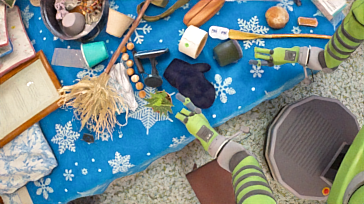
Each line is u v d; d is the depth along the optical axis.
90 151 1.047
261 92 1.001
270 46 0.996
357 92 1.545
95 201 1.684
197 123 0.659
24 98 1.032
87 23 1.085
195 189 1.203
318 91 1.573
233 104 1.001
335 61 0.653
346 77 1.556
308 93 1.589
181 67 0.989
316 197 1.290
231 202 1.178
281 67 0.986
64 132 1.066
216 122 1.034
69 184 1.047
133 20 1.025
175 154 1.649
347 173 0.652
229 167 0.641
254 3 1.016
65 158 1.058
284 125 1.341
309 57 0.729
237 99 0.998
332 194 0.688
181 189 1.628
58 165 1.060
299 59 0.744
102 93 0.990
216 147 0.633
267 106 1.605
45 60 1.074
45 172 1.035
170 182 1.641
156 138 1.020
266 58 0.782
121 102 0.974
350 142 1.289
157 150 1.032
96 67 1.071
